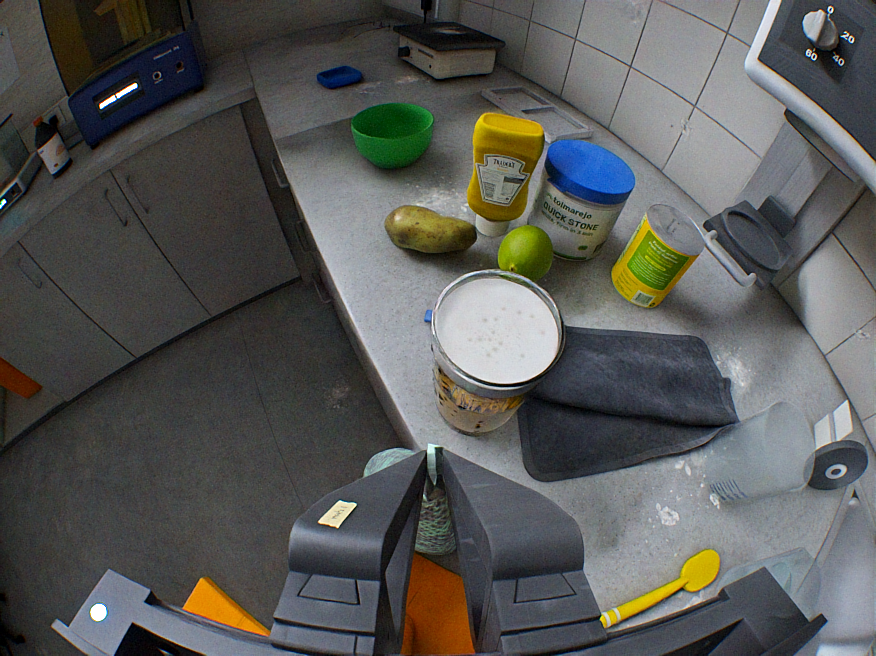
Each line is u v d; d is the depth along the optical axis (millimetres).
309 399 1212
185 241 918
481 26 752
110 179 600
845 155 152
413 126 503
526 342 212
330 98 622
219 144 763
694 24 343
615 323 381
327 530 61
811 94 150
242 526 952
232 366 1242
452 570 964
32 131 489
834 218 298
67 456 898
